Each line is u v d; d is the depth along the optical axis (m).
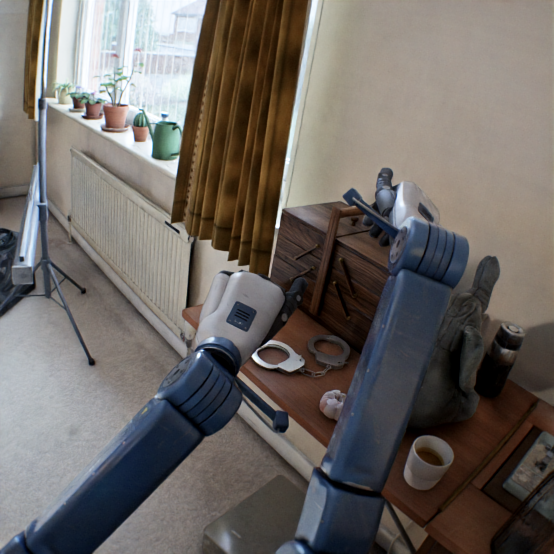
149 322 2.196
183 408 0.542
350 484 0.516
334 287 0.947
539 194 0.835
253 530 1.211
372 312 0.895
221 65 1.161
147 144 1.956
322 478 0.542
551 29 0.732
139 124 1.930
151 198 1.970
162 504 1.365
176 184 1.400
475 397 0.774
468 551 0.556
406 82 0.997
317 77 1.181
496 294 0.947
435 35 0.915
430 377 0.725
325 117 1.192
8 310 2.073
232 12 1.095
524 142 0.834
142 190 2.019
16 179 3.240
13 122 3.030
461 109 0.917
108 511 0.502
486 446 0.749
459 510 0.621
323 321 1.003
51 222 2.983
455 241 0.550
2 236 2.023
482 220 0.939
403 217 0.658
